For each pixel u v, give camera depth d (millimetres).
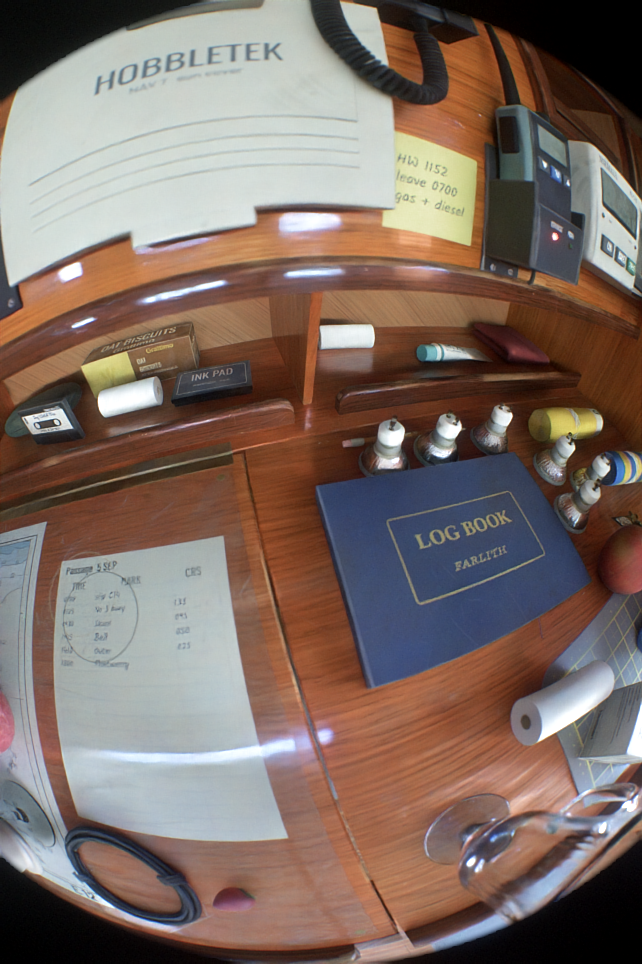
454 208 136
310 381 315
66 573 207
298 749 139
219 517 251
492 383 359
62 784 86
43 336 118
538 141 63
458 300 494
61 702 135
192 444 307
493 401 364
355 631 178
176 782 115
